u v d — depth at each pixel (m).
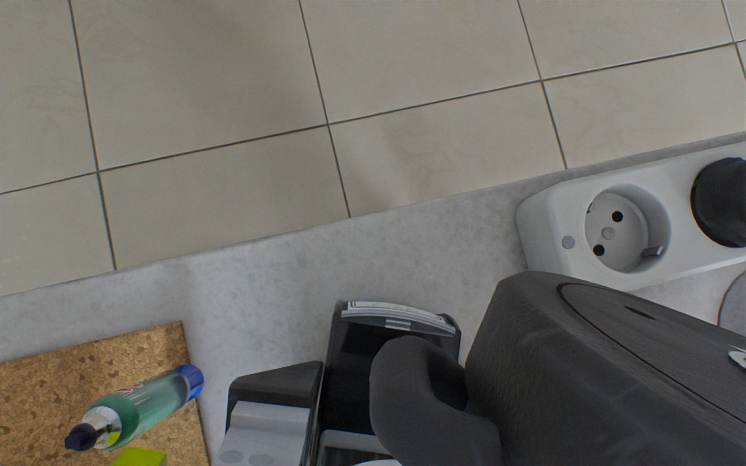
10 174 0.985
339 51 1.055
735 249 0.227
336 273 0.255
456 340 0.200
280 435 0.151
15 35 1.016
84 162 0.997
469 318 0.256
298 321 0.251
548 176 0.268
